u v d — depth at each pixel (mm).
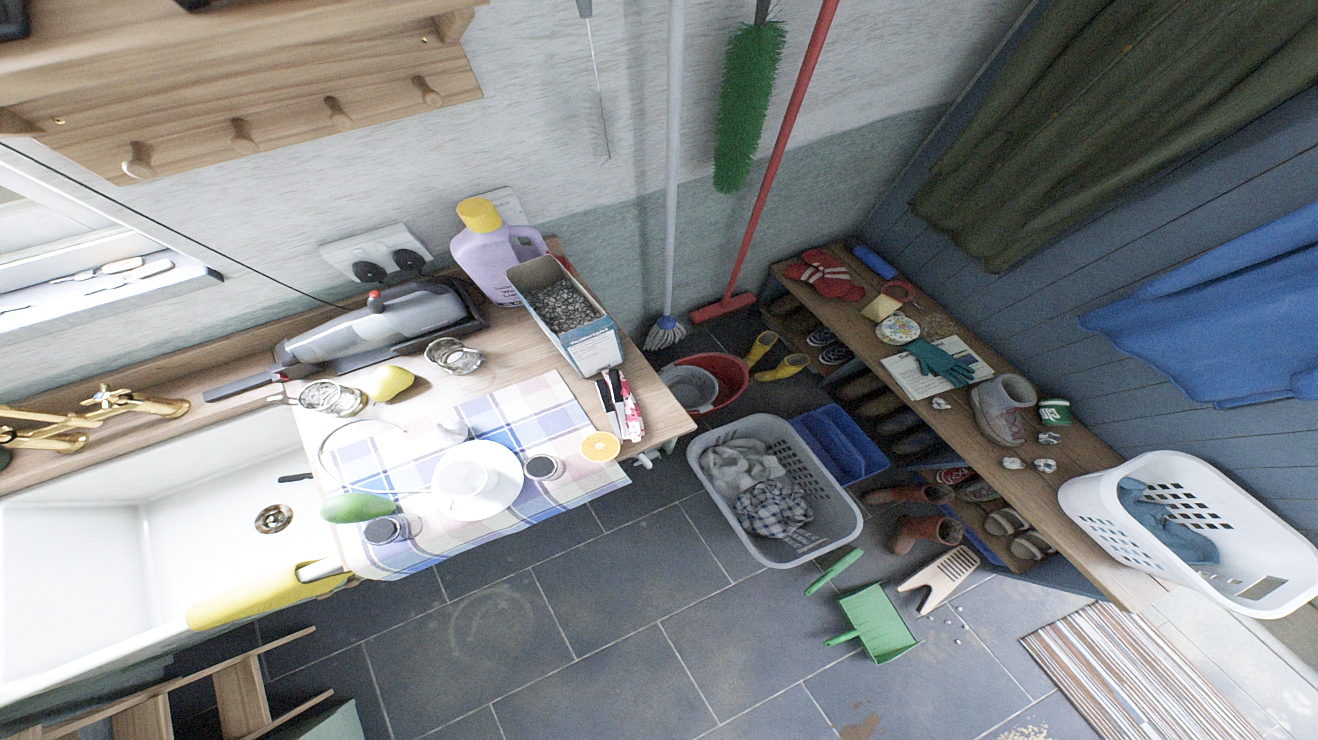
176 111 445
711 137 814
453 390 802
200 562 900
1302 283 678
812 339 1679
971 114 1004
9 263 596
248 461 984
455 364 771
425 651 1353
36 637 699
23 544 751
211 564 898
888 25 735
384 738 1257
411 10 329
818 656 1338
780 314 1746
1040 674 1313
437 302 772
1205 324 791
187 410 786
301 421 777
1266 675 1307
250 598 674
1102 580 1034
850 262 1483
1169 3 620
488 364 827
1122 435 1139
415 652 1352
